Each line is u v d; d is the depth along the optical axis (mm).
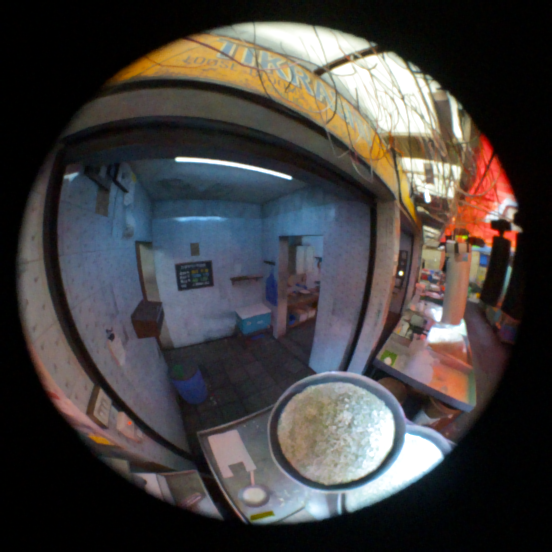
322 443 372
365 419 420
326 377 874
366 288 1296
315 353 1997
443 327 1253
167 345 2273
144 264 1897
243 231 2755
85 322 316
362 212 1221
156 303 1280
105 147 172
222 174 1375
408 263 3170
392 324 3029
